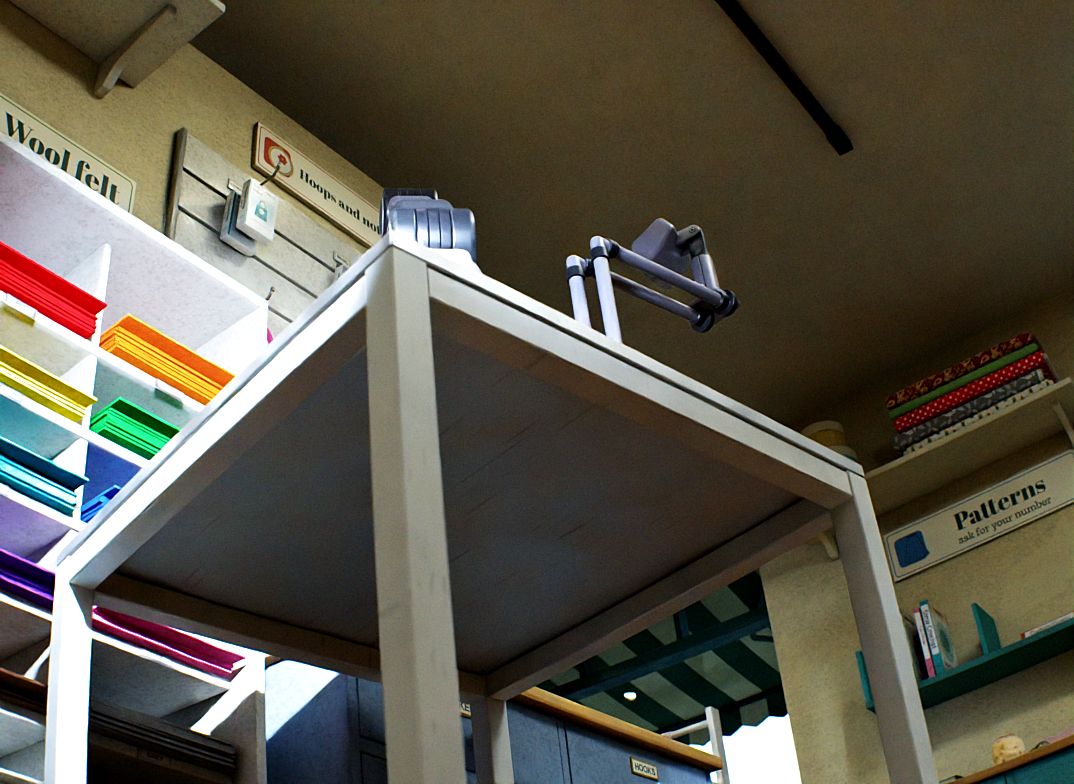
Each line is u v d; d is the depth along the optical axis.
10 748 1.268
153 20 2.160
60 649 1.148
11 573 1.251
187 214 2.275
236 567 1.254
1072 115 3.281
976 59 3.093
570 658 1.439
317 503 1.167
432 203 1.512
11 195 1.538
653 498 1.221
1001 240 3.710
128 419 1.502
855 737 3.769
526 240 3.521
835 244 3.659
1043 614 3.547
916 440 3.821
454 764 0.694
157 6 2.152
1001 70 3.129
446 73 3.000
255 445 1.081
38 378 1.393
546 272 3.640
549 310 0.992
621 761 1.886
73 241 1.624
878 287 3.845
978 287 3.892
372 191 2.896
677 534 1.286
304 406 1.042
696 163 3.336
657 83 3.092
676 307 1.754
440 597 0.755
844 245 3.666
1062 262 3.825
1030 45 3.059
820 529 1.247
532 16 2.883
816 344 4.056
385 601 0.755
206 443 1.029
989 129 3.310
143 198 2.201
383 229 1.747
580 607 1.402
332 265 2.594
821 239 3.635
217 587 1.286
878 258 3.729
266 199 2.346
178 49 2.241
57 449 1.466
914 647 3.627
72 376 1.531
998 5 2.942
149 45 2.222
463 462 1.135
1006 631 3.603
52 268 1.661
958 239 3.689
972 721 3.547
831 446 4.013
